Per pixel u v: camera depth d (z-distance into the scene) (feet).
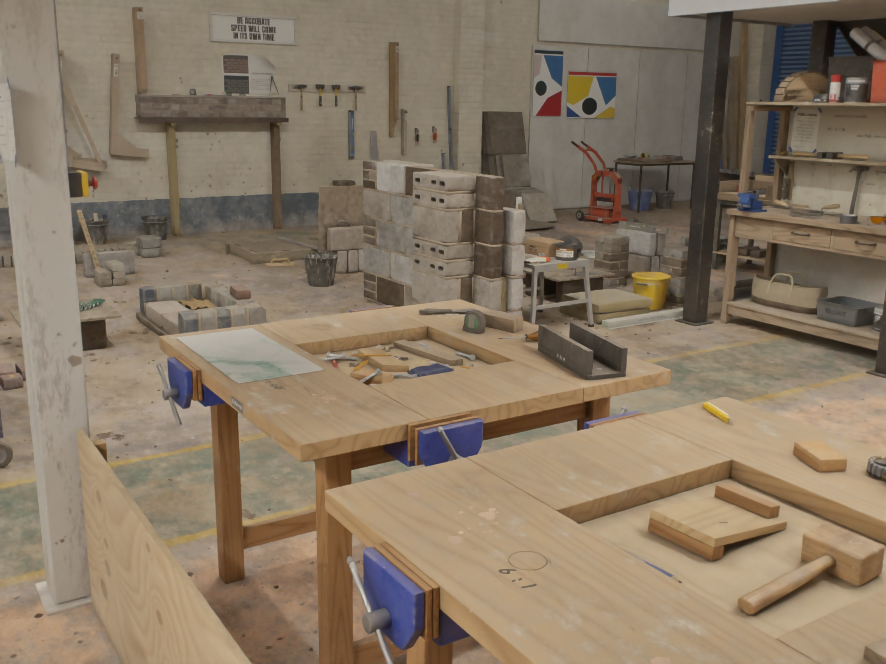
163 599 6.881
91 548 9.266
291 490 12.538
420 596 4.755
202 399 8.701
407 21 39.233
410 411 7.479
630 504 6.078
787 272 22.677
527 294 25.351
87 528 9.326
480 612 4.552
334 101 38.191
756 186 29.874
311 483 12.776
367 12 38.149
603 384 8.304
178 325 19.259
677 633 4.395
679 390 17.160
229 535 9.986
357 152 39.261
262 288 25.836
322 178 38.633
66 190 8.756
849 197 21.021
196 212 36.022
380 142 39.757
